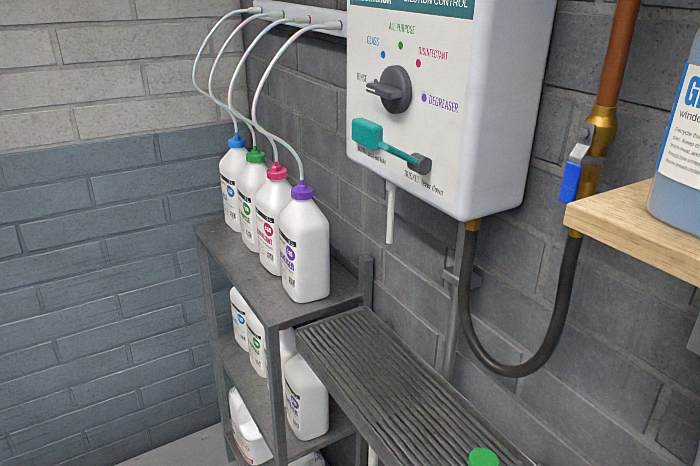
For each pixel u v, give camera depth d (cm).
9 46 129.9
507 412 91.3
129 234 164.5
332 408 146.3
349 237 128.3
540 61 66.1
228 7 152.7
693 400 61.7
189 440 207.5
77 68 139.5
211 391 206.5
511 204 74.6
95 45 139.3
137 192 160.5
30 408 170.5
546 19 63.8
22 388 166.4
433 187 74.3
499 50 61.9
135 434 196.1
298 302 118.4
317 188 137.7
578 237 65.2
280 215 115.8
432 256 99.9
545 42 65.2
